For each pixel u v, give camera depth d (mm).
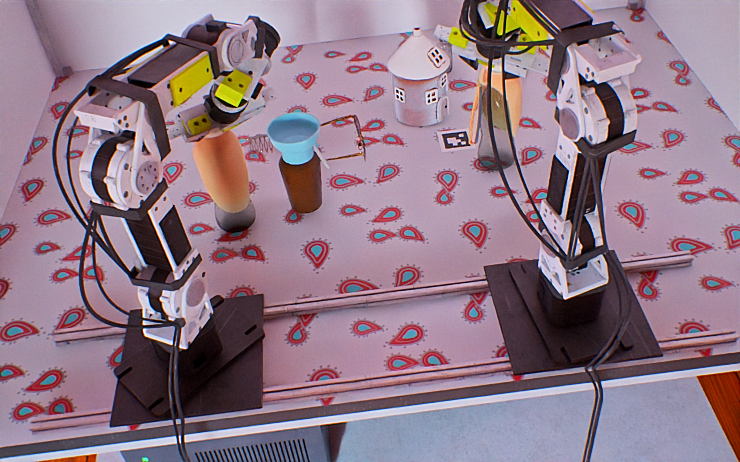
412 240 1415
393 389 1179
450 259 1372
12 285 1407
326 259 1395
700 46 1695
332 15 1921
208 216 1506
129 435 1170
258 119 1737
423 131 1657
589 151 951
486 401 1222
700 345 1186
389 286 1336
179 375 1176
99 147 942
